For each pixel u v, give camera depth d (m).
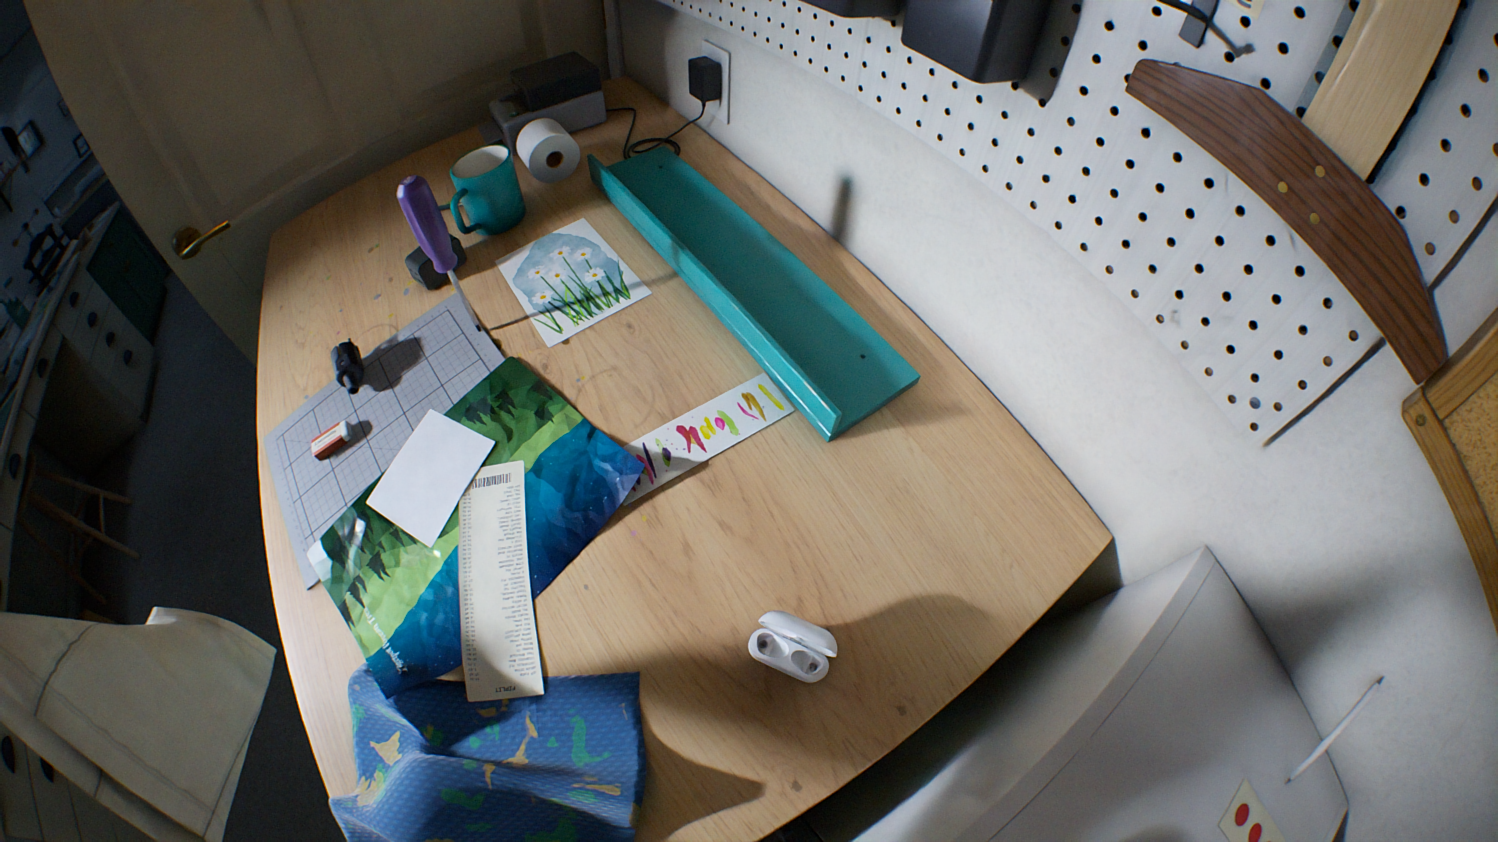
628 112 0.788
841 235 0.613
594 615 0.396
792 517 0.444
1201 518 0.338
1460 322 0.097
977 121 0.345
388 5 0.558
